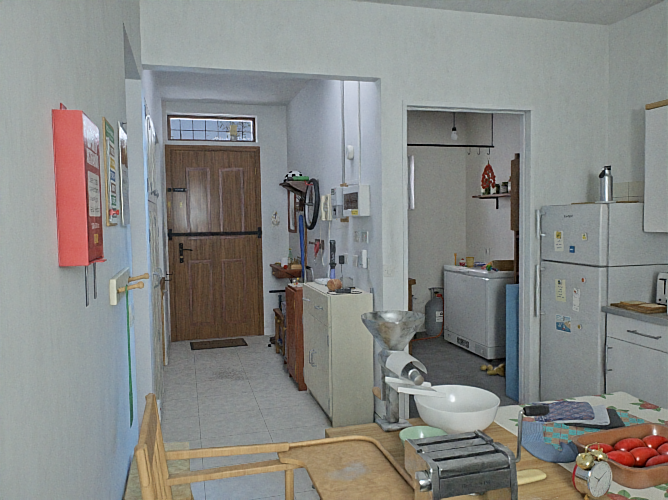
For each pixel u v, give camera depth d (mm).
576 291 3412
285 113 6545
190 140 6393
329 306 3605
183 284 6310
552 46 3769
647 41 3573
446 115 6621
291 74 3338
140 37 3048
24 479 677
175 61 3114
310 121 5344
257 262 6542
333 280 3865
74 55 1091
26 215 722
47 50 867
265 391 4467
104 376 1350
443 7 3503
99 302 1308
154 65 3099
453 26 3563
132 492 1582
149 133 3634
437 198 6646
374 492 1257
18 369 667
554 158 3820
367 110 3710
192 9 3124
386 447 1548
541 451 1494
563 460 1437
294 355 4490
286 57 3282
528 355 3856
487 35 3632
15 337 659
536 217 3806
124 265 1876
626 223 3260
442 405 1753
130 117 2973
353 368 3670
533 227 3799
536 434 1569
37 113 794
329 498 1233
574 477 1252
